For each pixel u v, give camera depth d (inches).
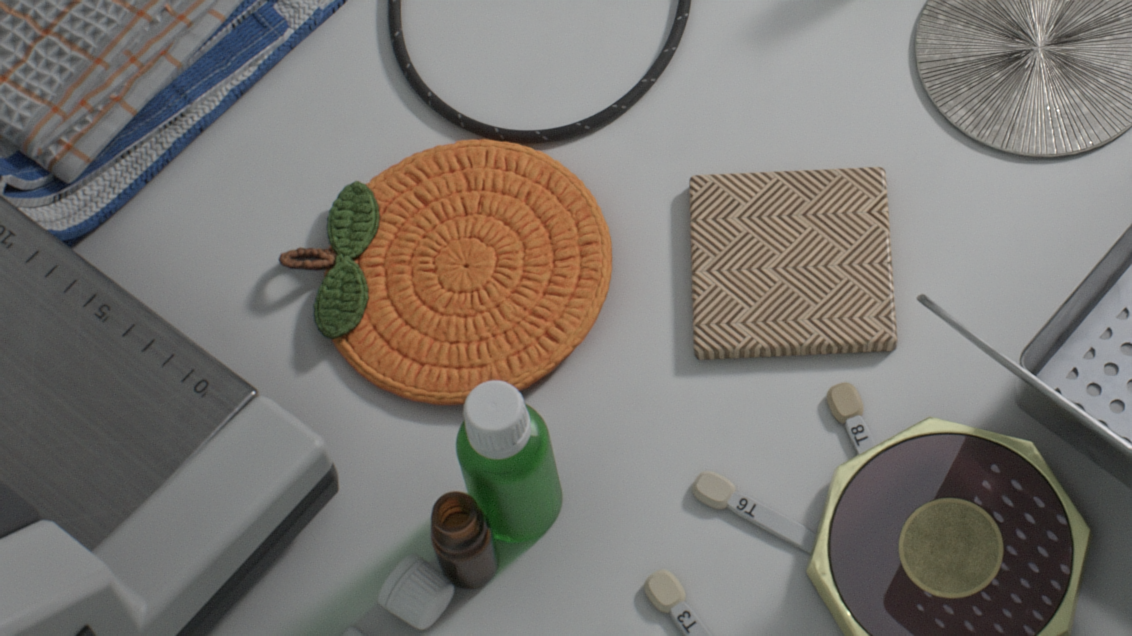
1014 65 41.88
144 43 41.06
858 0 42.64
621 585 37.46
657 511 38.04
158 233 40.32
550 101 41.60
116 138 40.70
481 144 40.77
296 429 36.42
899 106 41.61
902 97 41.69
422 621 36.55
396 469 38.34
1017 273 40.09
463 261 39.72
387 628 37.10
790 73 41.91
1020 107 41.46
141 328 37.39
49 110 40.27
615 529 37.89
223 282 39.89
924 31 42.18
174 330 37.45
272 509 35.98
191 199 40.63
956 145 41.25
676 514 38.02
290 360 39.23
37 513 33.59
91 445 36.45
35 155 40.03
